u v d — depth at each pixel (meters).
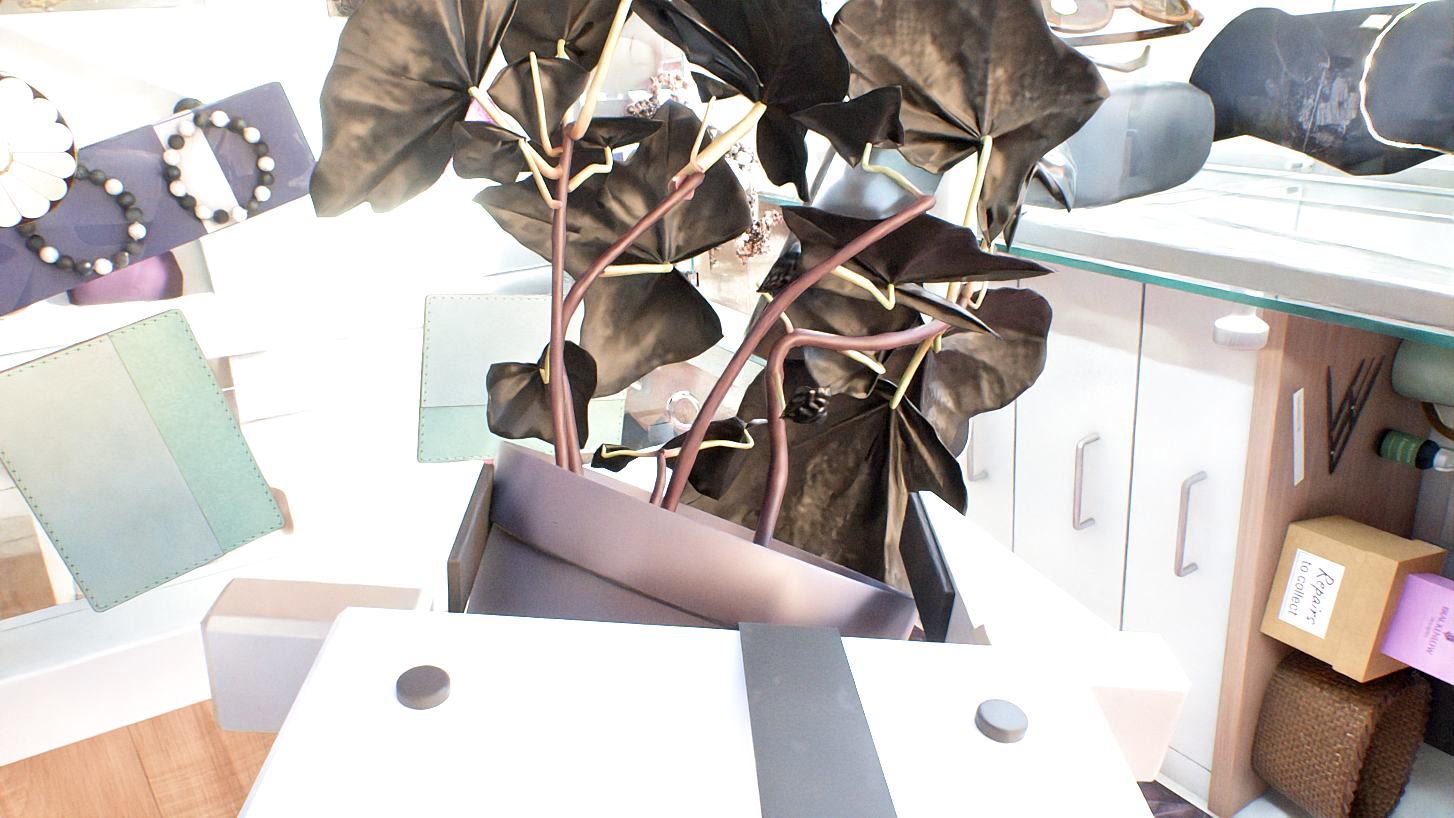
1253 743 1.378
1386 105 0.661
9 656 0.418
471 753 0.113
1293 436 1.212
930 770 0.117
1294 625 1.265
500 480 0.195
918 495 0.199
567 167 0.203
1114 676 0.150
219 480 0.422
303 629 0.144
